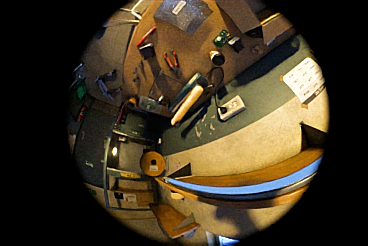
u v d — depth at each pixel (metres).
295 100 0.194
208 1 0.120
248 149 0.335
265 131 0.295
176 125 0.522
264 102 0.329
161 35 0.246
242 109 0.404
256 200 0.070
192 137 0.695
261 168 0.250
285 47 0.206
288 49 0.191
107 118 1.247
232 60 0.402
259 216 0.114
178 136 0.886
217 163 0.439
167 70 0.421
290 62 0.201
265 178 0.140
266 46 0.282
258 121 0.336
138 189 1.011
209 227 0.222
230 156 0.395
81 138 0.522
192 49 0.338
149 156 0.780
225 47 0.333
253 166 0.283
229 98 0.517
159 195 0.861
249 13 0.096
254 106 0.371
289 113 0.216
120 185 0.791
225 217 0.222
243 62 0.409
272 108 0.290
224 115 0.451
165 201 0.674
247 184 0.158
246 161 0.319
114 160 0.985
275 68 0.287
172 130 1.053
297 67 0.168
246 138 0.362
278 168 0.150
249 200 0.080
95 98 1.057
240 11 0.102
